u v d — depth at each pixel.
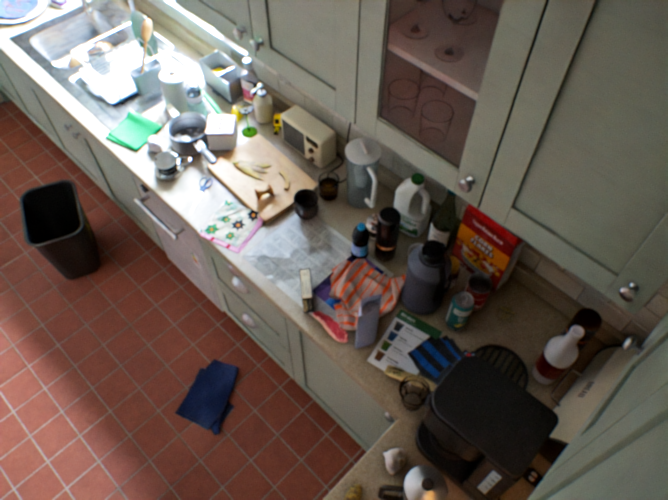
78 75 2.448
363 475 1.504
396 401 1.621
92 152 2.686
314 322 1.765
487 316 1.781
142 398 2.553
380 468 1.514
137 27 2.420
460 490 1.484
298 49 1.478
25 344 2.702
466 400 1.285
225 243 1.933
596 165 1.021
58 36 2.691
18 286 2.887
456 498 1.472
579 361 1.695
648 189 0.973
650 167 0.945
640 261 1.068
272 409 2.527
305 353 2.086
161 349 2.691
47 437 2.450
